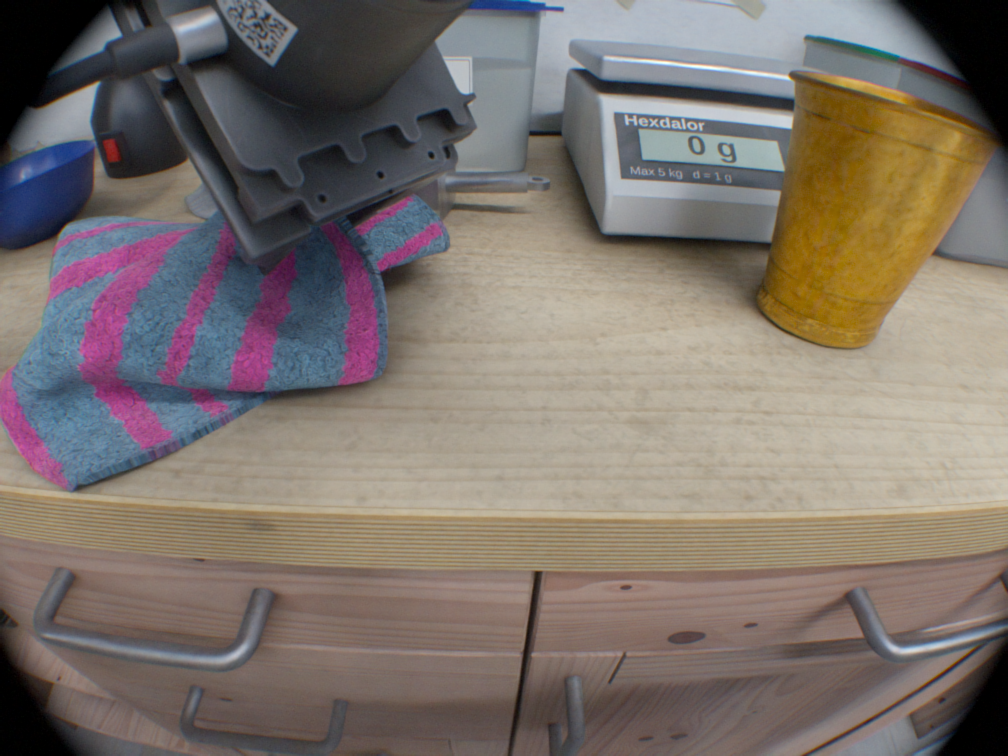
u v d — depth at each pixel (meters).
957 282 0.320
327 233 0.203
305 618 0.272
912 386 0.221
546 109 0.582
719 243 0.341
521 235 0.339
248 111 0.110
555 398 0.207
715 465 0.180
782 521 0.164
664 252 0.325
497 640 0.288
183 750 0.701
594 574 0.235
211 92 0.104
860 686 0.403
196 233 0.201
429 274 0.291
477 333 0.244
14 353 0.224
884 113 0.165
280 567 0.233
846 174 0.190
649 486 0.172
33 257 0.315
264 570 0.235
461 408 0.201
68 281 0.205
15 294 0.273
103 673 0.379
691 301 0.274
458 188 0.350
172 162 0.473
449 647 0.296
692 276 0.299
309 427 0.190
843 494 0.170
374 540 0.170
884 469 0.180
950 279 0.323
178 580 0.246
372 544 0.172
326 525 0.164
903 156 0.171
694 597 0.253
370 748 0.519
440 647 0.296
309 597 0.254
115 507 0.161
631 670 0.326
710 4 0.499
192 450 0.178
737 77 0.327
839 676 0.376
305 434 0.187
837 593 0.257
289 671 0.335
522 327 0.249
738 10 0.501
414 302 0.265
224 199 0.128
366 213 0.186
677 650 0.308
